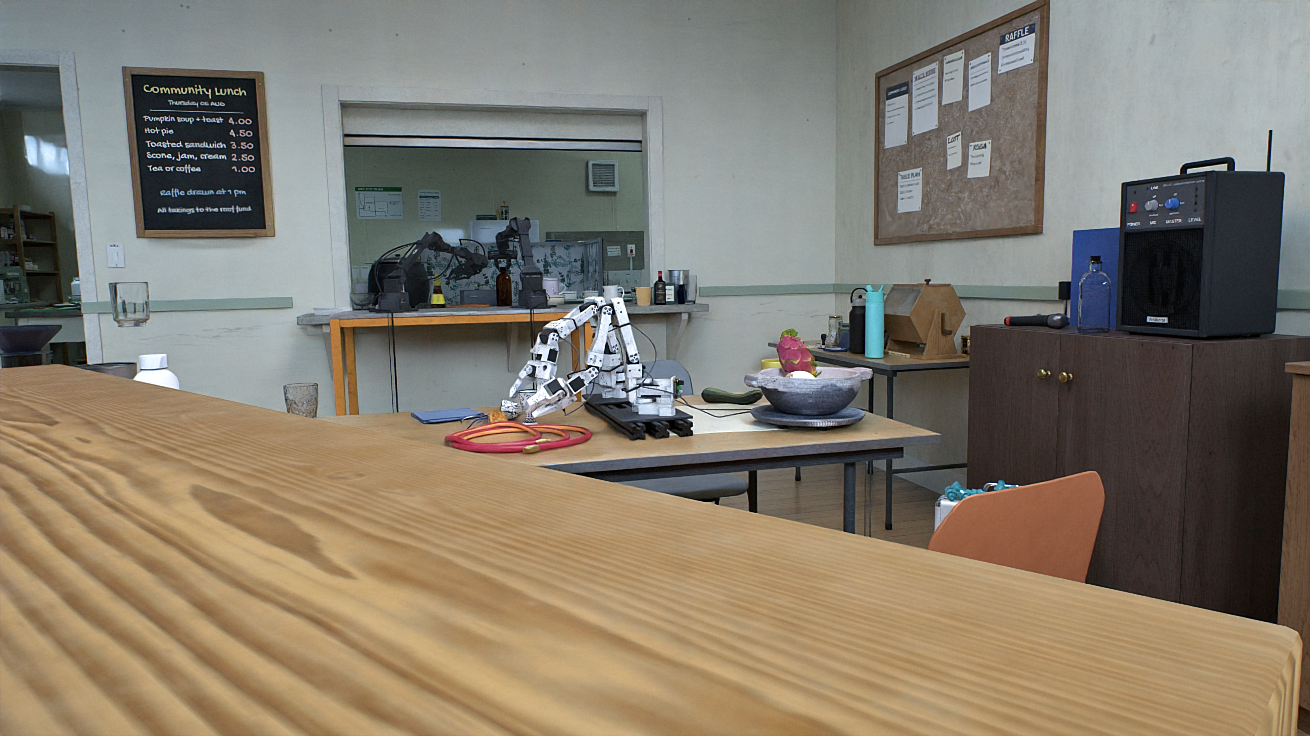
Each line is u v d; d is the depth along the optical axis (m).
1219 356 2.210
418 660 0.182
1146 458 2.321
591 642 0.189
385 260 4.672
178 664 0.182
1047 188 3.294
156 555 0.256
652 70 4.607
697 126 4.704
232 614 0.209
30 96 8.820
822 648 0.183
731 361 4.901
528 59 4.432
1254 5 2.454
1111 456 2.439
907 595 0.212
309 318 3.951
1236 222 2.241
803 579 0.224
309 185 4.222
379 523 0.284
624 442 1.756
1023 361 2.778
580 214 8.653
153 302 4.081
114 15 3.932
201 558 0.252
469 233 7.954
